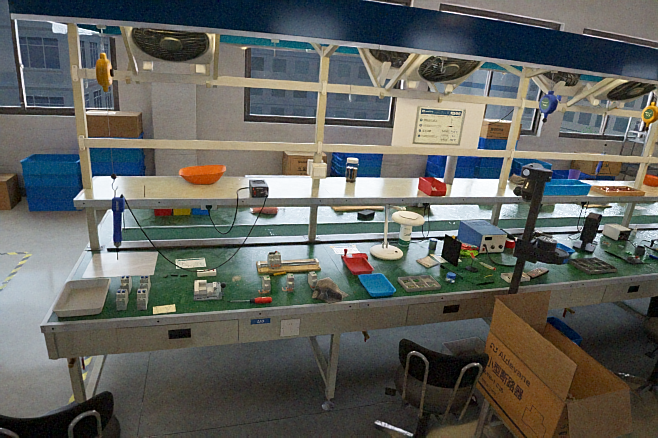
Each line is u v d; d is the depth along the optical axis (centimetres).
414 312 209.2
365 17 161.2
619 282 243.7
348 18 159.6
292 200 225.4
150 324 170.5
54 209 469.4
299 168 539.7
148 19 141.5
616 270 250.4
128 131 463.9
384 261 240.1
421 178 260.0
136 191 214.8
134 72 197.1
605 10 637.3
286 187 243.6
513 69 269.5
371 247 253.5
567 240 297.5
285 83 220.4
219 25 148.3
